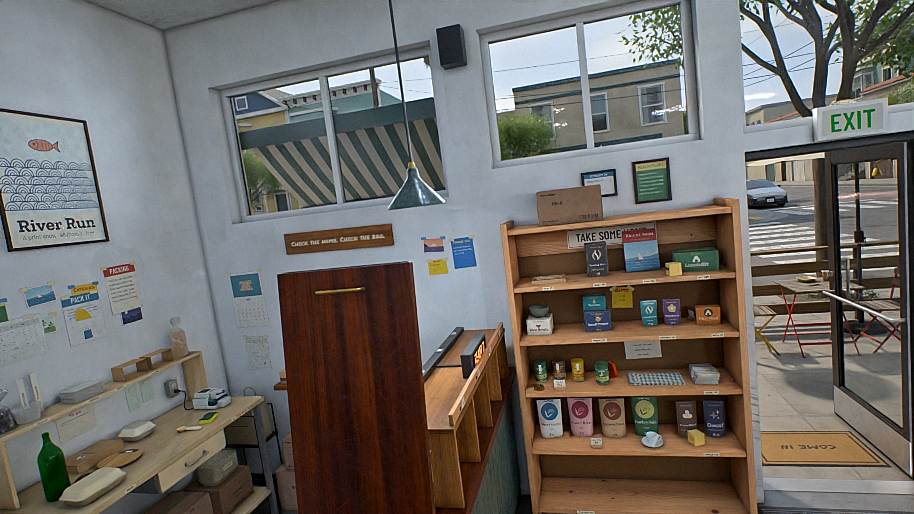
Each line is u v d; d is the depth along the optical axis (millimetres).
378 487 1485
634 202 2855
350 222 3318
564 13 2850
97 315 2812
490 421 2374
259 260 3536
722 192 2734
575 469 3159
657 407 2976
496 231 3080
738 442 2681
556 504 2924
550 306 3050
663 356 2925
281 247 3476
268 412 3704
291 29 3228
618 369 3001
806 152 2765
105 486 2218
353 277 1497
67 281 2669
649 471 3042
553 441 2936
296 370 1553
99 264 2854
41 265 2548
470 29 2946
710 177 2739
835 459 3232
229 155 3592
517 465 3191
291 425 1561
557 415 2974
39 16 2655
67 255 2682
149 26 3359
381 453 1481
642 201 2829
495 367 2658
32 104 2578
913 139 2635
